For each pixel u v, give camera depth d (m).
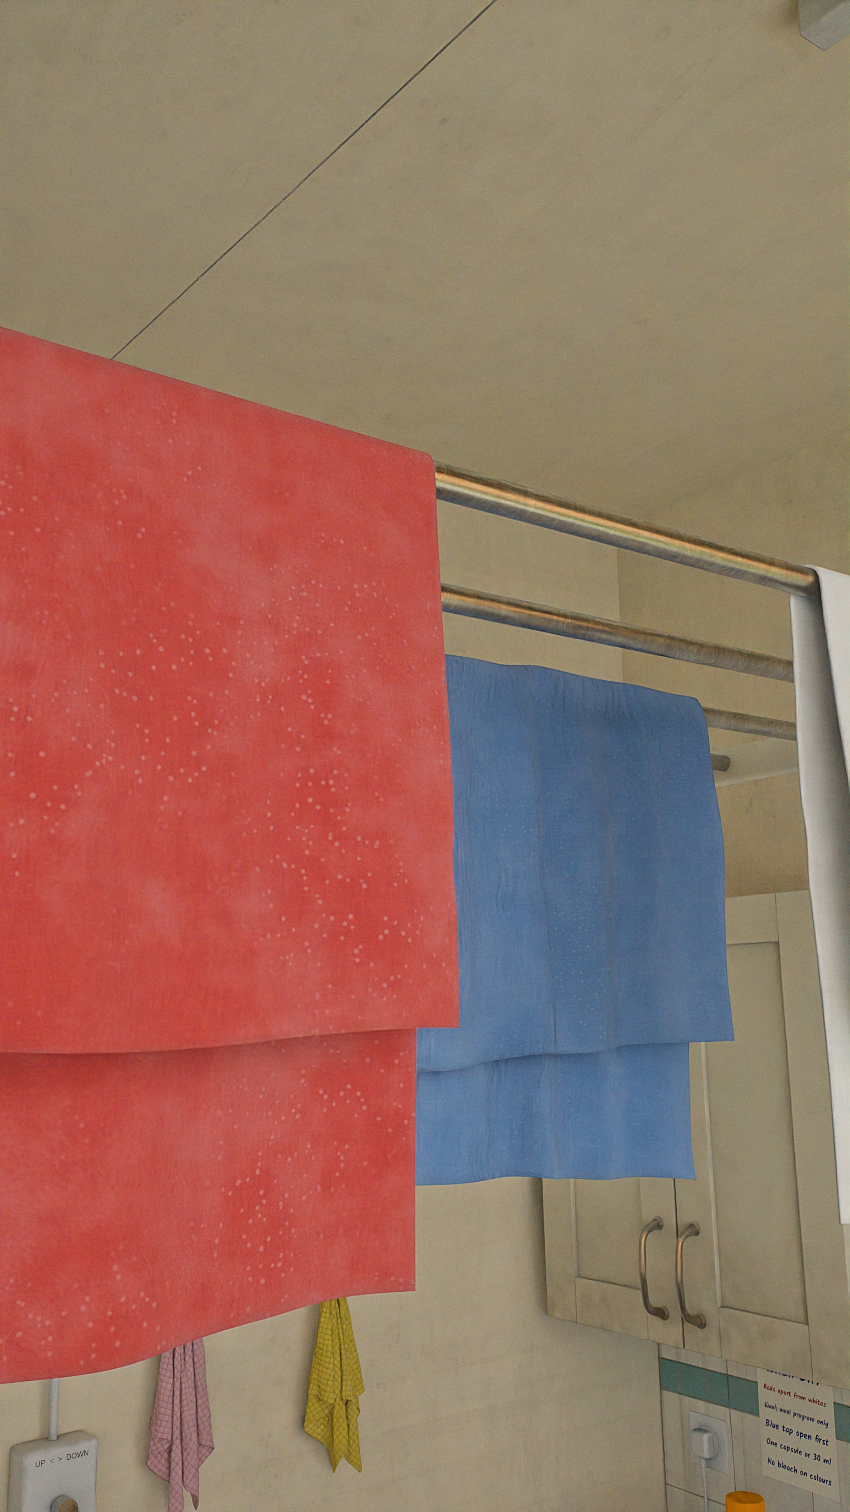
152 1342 0.461
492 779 0.928
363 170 1.570
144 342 1.955
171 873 0.468
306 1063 0.524
